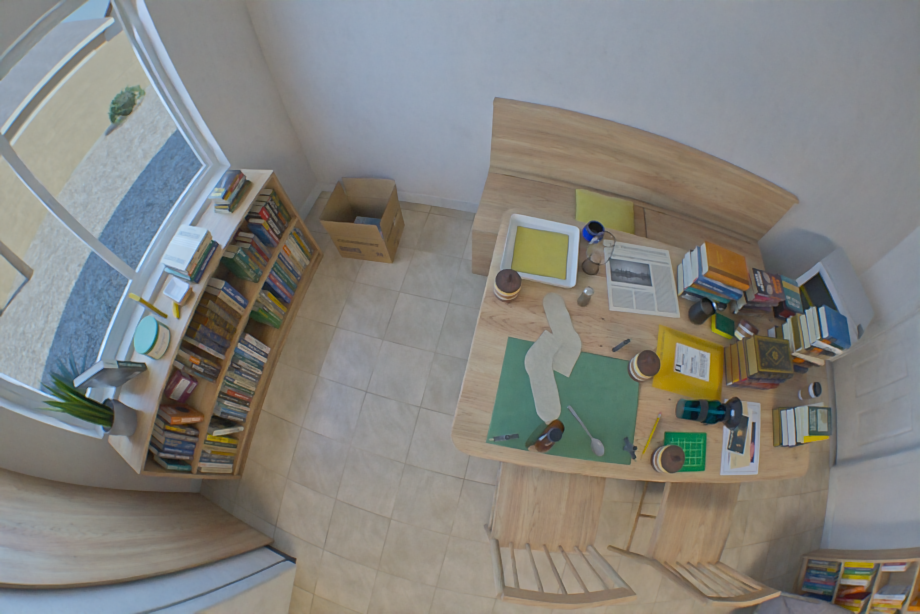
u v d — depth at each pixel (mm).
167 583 497
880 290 1160
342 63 1349
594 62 1124
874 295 1223
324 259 2051
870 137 676
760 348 822
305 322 1855
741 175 1261
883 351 1092
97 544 372
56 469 440
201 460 1141
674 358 968
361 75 1410
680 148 1289
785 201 1267
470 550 1327
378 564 1275
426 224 2168
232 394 1390
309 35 1198
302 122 1746
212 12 838
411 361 1764
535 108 1357
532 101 1388
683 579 739
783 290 925
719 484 1031
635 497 1418
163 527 774
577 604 576
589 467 853
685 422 896
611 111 1313
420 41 1206
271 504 1374
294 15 1088
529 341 1025
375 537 1343
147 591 390
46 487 339
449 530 1374
